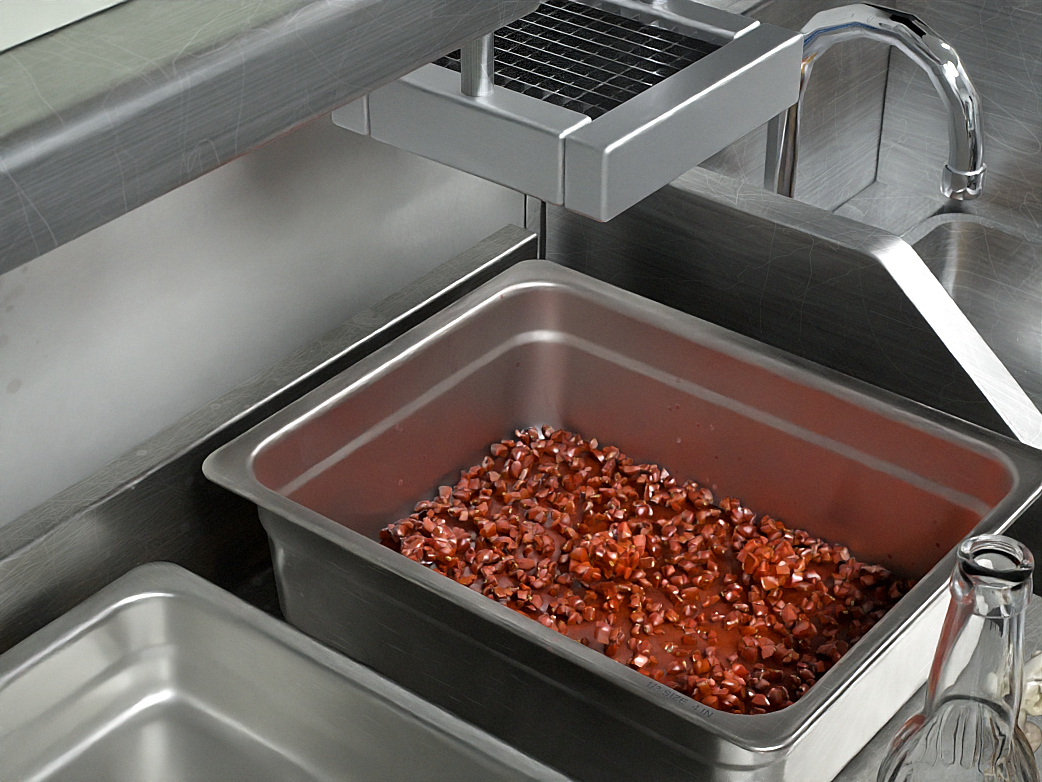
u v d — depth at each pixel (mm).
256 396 1050
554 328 1162
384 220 1146
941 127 1537
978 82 1502
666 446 1143
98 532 981
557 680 915
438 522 1108
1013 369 1570
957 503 1039
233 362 1084
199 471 1025
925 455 1042
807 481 1092
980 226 1538
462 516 1111
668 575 1077
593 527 1115
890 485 1060
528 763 884
